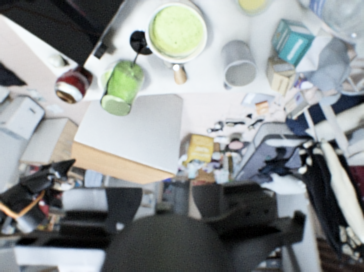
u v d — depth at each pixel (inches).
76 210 3.19
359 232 26.79
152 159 43.31
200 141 82.20
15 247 2.35
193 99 60.45
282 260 109.58
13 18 8.85
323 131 49.10
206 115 69.19
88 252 2.51
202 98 59.51
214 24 11.77
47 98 61.98
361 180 37.29
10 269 58.26
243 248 2.82
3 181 59.14
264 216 3.08
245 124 69.35
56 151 67.77
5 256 57.03
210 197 4.33
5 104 59.62
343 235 30.75
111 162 41.29
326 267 63.88
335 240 29.85
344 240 30.24
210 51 14.23
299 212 3.20
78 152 36.63
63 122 74.17
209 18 11.36
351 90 45.33
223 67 12.49
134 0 10.32
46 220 63.99
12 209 10.73
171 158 47.73
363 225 26.68
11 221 10.61
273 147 69.65
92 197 3.21
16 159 65.30
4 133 55.47
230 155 90.78
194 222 2.36
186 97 59.70
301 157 44.12
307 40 8.93
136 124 43.51
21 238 2.62
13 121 53.54
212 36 12.79
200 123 75.27
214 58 14.93
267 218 3.10
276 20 10.75
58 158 68.95
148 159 42.49
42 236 2.75
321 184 34.73
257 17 10.79
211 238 2.12
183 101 60.49
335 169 33.38
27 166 67.20
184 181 181.03
